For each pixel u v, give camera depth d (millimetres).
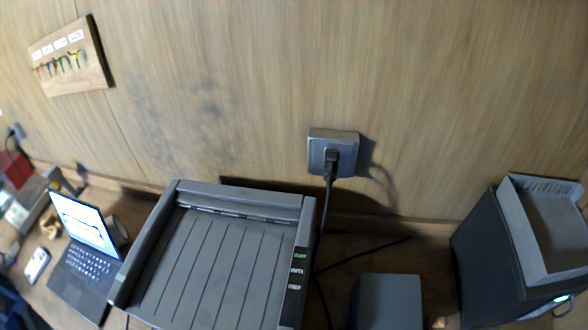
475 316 415
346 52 382
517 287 310
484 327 433
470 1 268
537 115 358
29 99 580
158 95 502
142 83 484
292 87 446
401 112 440
